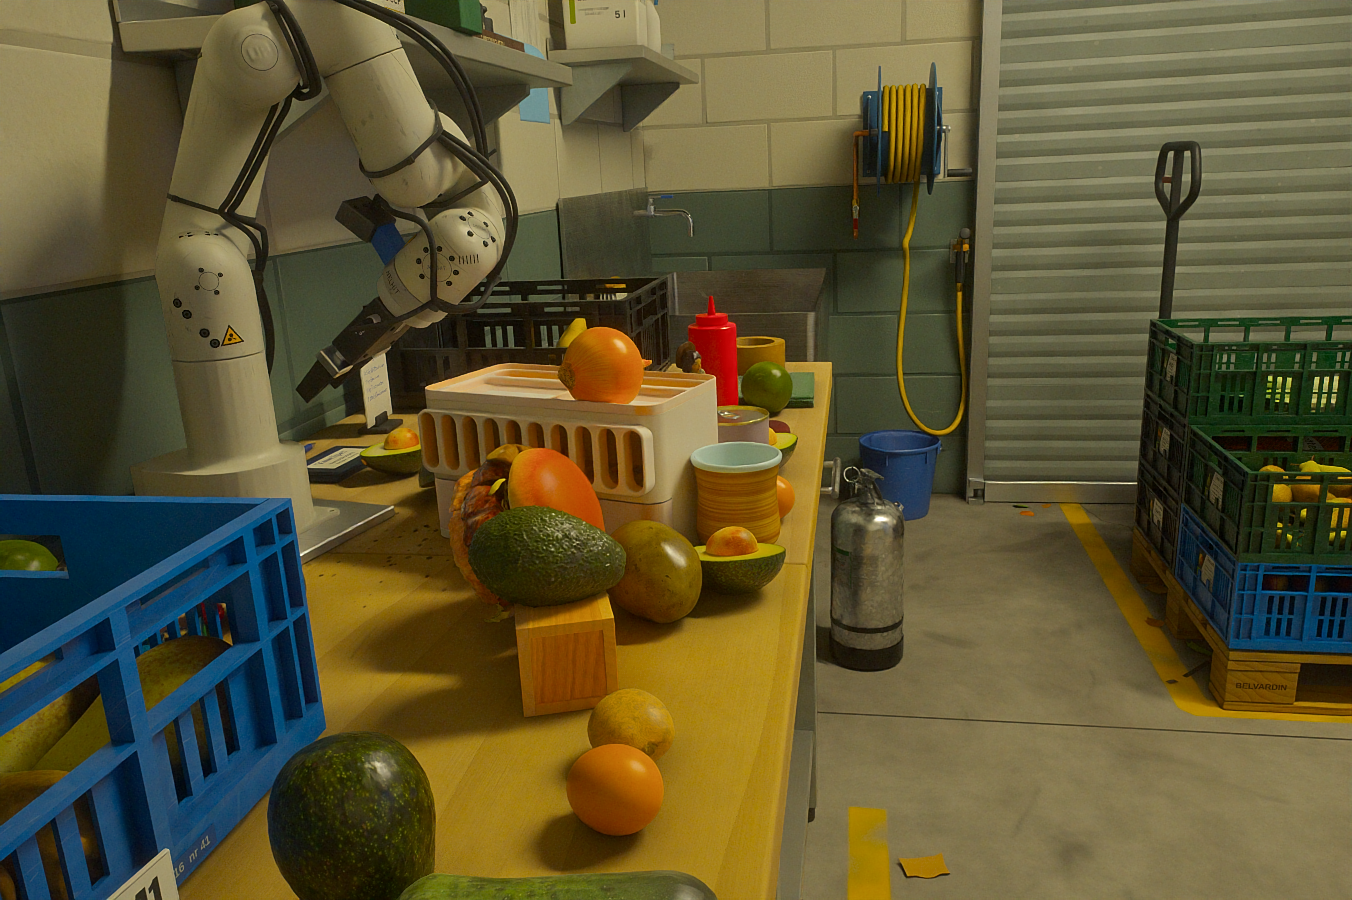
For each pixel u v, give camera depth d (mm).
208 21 1019
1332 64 3134
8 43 911
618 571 663
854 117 3452
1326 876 1728
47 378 953
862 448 3517
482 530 646
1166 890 1711
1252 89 3186
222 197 994
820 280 3557
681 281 3643
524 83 1592
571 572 638
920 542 3296
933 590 2928
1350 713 2196
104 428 1024
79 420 992
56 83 963
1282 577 2389
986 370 3519
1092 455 3550
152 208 1093
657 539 756
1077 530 3336
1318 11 3109
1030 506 3582
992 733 2194
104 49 1026
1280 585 2386
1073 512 3503
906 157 3112
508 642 748
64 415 973
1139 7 3190
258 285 973
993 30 3229
